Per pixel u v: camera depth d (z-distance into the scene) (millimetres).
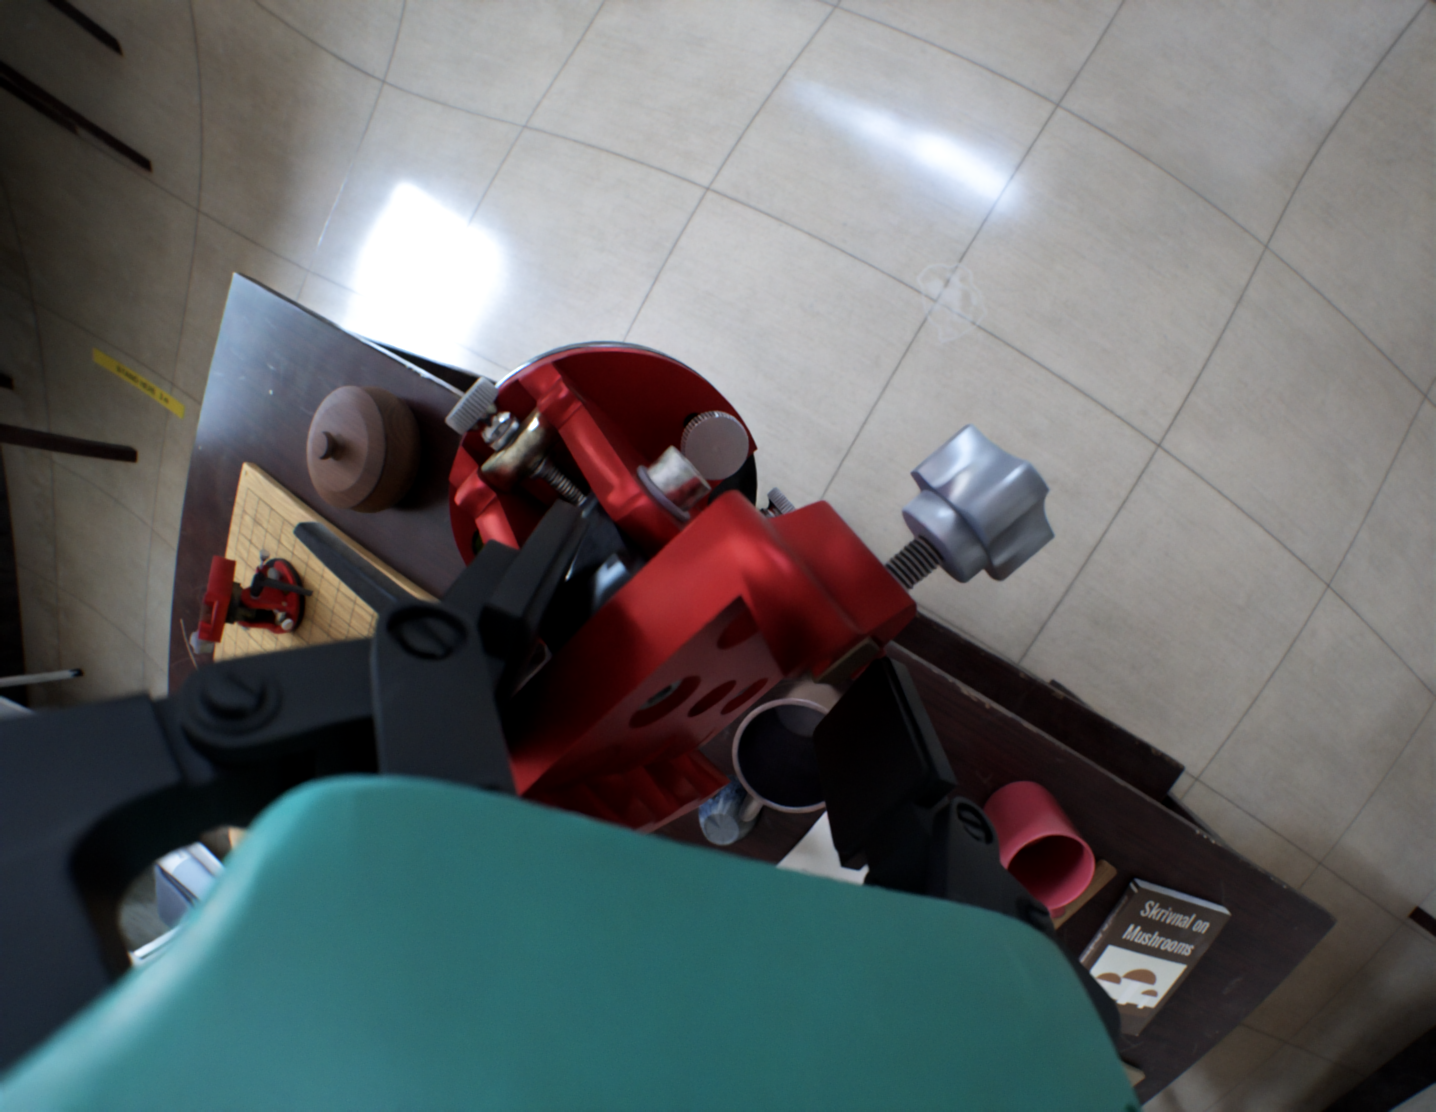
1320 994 1350
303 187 1105
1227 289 978
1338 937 1297
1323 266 924
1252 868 505
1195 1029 561
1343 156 858
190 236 1169
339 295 1174
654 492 107
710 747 534
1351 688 1137
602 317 1138
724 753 534
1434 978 1299
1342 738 1168
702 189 1051
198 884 1421
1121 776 804
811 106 983
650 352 134
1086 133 932
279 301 472
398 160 1072
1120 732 789
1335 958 1314
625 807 102
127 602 1529
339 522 525
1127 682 1202
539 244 1109
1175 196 942
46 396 1356
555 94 1010
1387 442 994
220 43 1042
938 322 1074
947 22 895
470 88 1014
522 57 987
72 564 1524
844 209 1036
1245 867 505
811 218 1048
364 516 520
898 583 98
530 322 1155
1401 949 1286
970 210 1010
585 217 1086
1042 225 1000
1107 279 1011
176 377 1283
